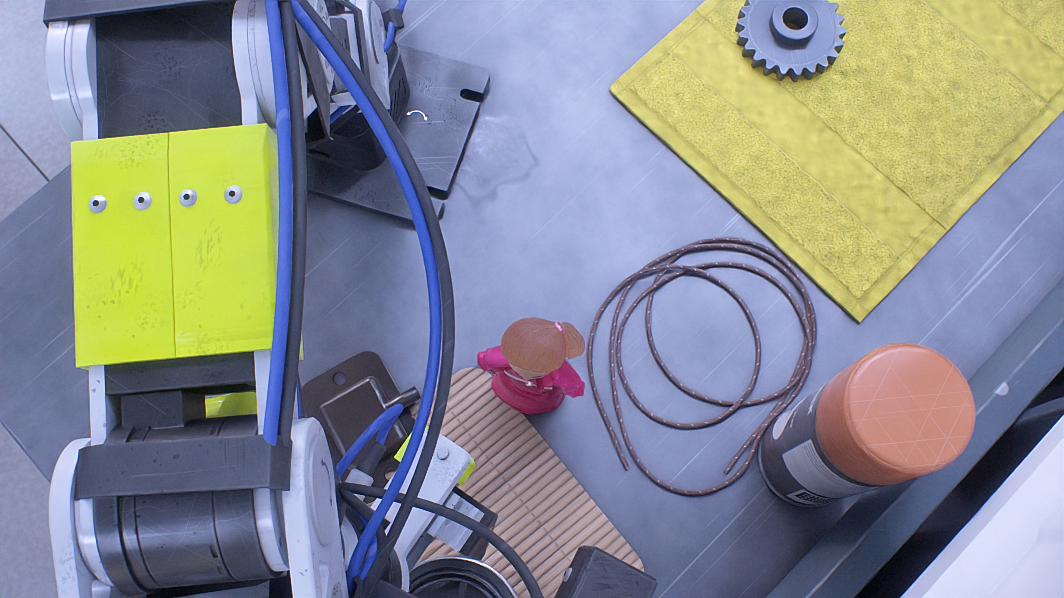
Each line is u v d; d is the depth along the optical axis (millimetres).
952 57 753
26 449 686
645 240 722
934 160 732
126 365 329
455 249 721
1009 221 723
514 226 725
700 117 742
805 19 744
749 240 718
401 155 355
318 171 728
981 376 662
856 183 727
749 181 728
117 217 333
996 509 473
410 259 720
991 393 593
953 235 721
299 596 315
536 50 763
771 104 744
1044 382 591
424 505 413
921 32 759
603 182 734
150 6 337
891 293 710
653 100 746
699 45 758
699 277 714
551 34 766
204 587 367
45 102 1749
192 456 310
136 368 329
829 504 671
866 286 707
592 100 751
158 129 341
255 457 308
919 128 738
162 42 346
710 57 755
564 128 745
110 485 310
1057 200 727
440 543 663
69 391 697
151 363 329
